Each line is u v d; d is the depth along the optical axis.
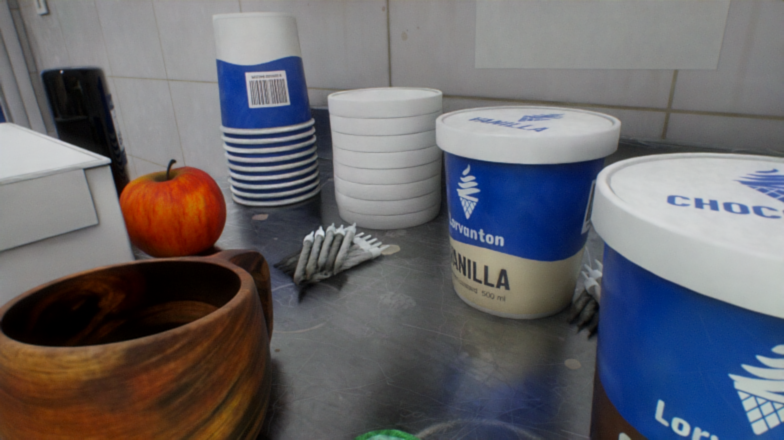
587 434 0.180
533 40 0.419
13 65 1.457
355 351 0.234
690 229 0.107
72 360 0.118
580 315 0.250
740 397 0.108
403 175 0.365
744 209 0.118
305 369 0.222
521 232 0.231
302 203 0.451
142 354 0.124
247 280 0.169
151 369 0.125
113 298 0.186
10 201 0.185
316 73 0.623
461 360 0.224
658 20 0.351
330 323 0.258
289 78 0.419
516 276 0.243
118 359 0.121
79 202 0.205
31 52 1.489
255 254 0.218
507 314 0.256
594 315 0.256
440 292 0.285
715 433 0.115
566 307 0.264
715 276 0.099
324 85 0.620
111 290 0.185
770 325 0.098
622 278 0.130
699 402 0.116
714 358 0.109
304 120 0.442
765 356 0.101
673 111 0.364
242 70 0.402
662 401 0.125
